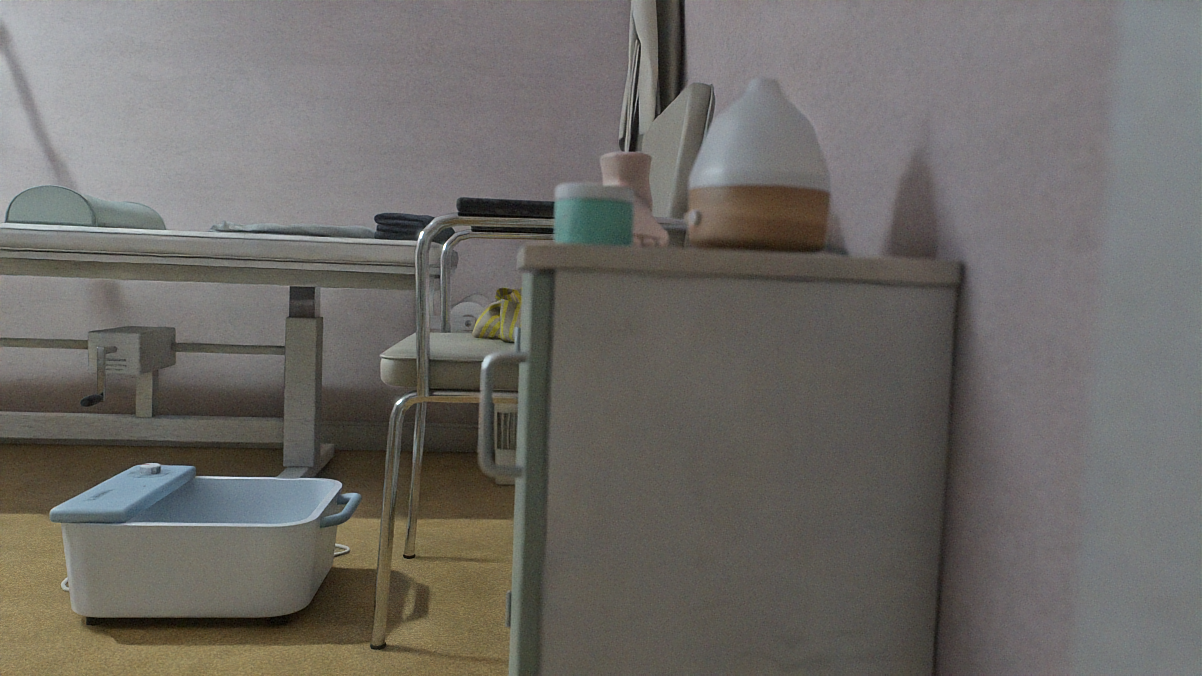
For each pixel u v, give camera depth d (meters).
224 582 1.397
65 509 1.365
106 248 1.972
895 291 0.728
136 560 1.378
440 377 1.340
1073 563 0.578
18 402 2.729
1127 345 0.286
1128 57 0.288
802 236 0.771
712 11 1.697
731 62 1.535
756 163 0.762
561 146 2.849
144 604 1.389
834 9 1.047
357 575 1.681
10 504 2.062
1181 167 0.267
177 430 2.305
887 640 0.747
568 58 2.833
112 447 2.724
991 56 0.698
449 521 2.067
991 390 0.682
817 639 0.741
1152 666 0.272
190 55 2.715
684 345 0.713
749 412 0.722
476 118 2.816
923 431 0.738
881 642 0.747
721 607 0.730
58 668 1.254
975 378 0.706
